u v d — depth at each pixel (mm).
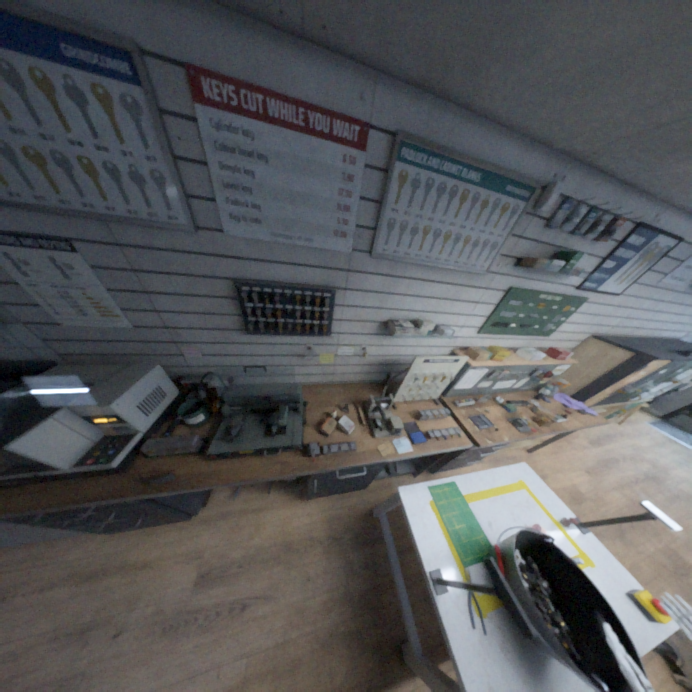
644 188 786
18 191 484
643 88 404
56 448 575
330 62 451
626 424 2523
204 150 507
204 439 839
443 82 474
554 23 326
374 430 993
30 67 378
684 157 577
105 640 760
